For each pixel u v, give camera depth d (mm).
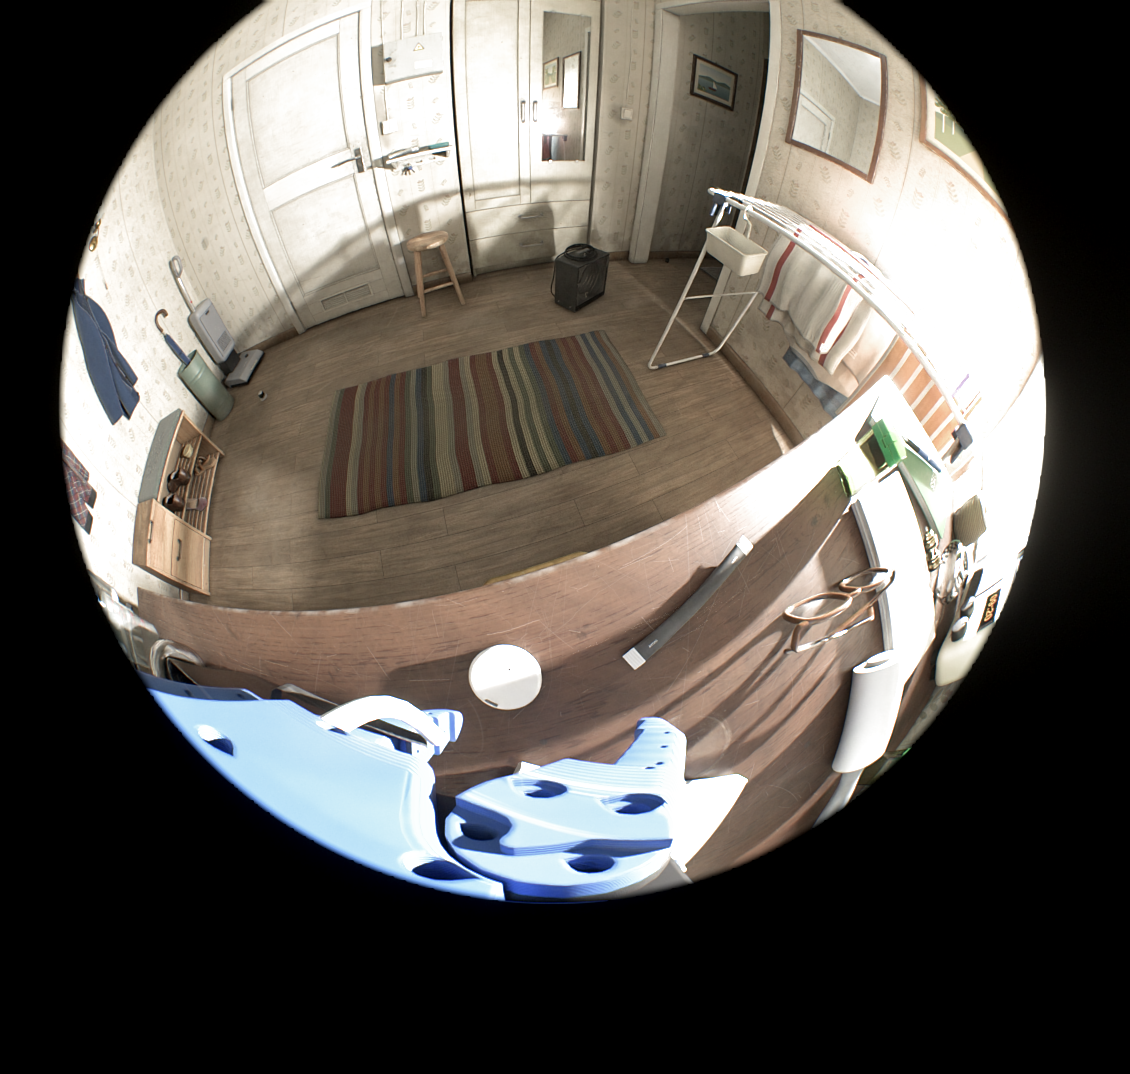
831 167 565
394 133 1069
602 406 1330
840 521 171
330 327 1725
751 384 1423
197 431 862
